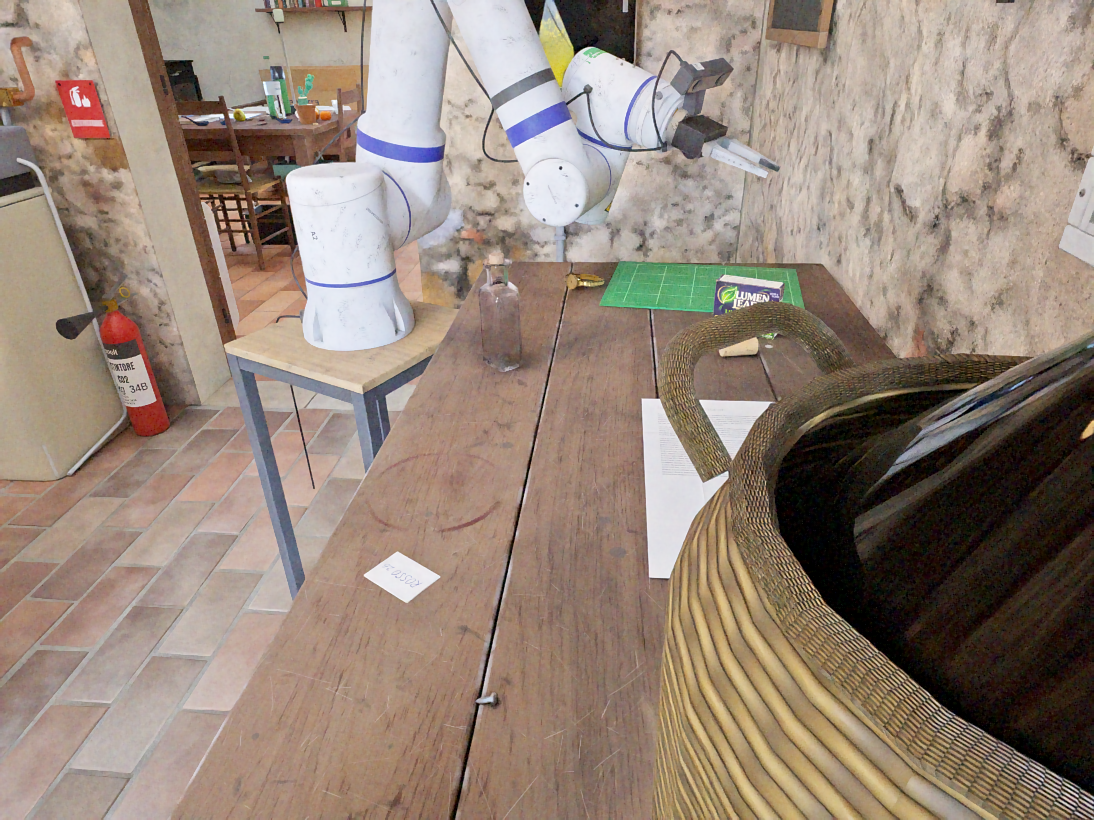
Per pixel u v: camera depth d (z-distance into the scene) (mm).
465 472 687
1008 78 691
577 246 2199
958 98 795
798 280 1158
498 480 674
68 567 1864
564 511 629
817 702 184
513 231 2203
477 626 512
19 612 1723
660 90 1051
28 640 1644
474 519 620
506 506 638
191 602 1744
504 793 402
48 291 2148
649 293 1109
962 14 787
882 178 1008
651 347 939
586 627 509
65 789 1322
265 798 403
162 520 2030
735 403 792
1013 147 678
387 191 1212
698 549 263
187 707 1473
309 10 6464
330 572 566
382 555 583
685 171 2073
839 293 1100
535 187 1034
